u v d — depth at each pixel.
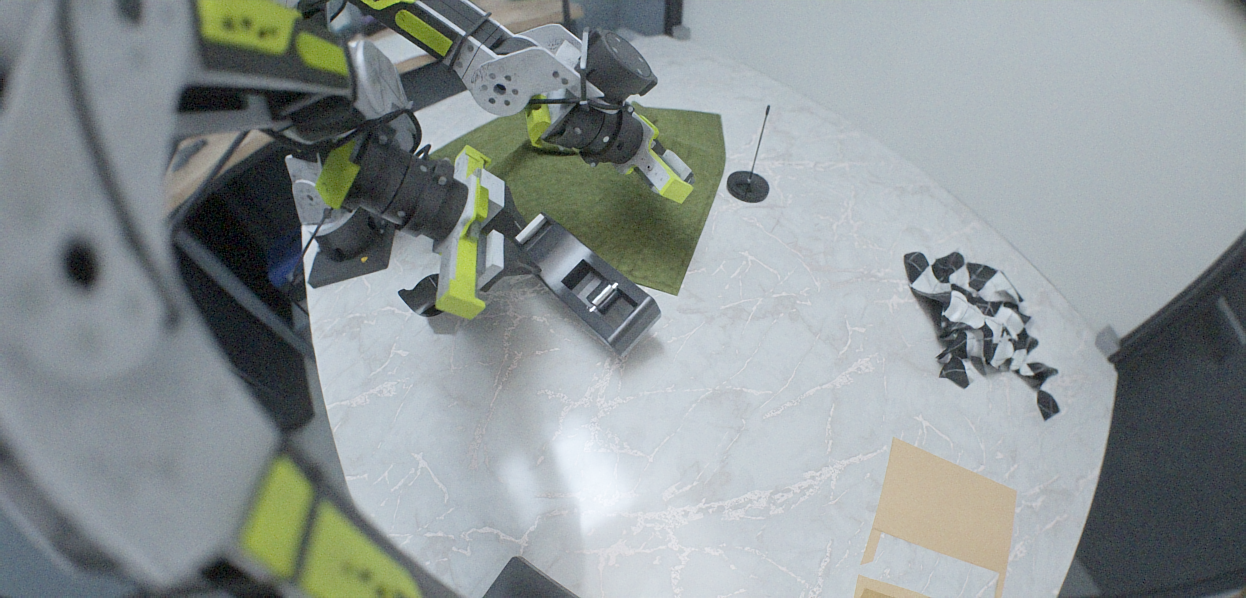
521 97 0.302
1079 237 0.417
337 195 0.224
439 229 0.290
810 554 0.307
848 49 0.640
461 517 0.326
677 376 0.414
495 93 0.298
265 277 1.197
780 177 0.608
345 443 0.357
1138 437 0.438
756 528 0.325
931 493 0.328
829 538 0.314
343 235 0.455
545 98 0.342
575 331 0.444
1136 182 0.289
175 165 0.593
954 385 0.399
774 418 0.386
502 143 0.653
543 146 0.601
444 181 0.268
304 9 0.207
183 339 0.053
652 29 1.501
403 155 0.255
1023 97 0.406
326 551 0.075
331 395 0.387
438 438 0.369
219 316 0.804
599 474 0.356
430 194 0.267
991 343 0.378
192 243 0.656
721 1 0.813
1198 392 0.283
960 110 0.519
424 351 0.425
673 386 0.407
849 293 0.477
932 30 0.478
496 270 0.309
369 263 0.482
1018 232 0.524
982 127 0.499
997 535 0.289
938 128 0.575
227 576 0.072
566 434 0.377
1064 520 0.280
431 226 0.285
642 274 0.485
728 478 0.353
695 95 0.764
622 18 1.606
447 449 0.363
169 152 0.697
